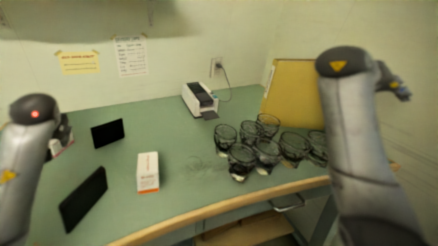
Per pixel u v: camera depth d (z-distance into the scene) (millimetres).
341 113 373
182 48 954
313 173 634
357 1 748
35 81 826
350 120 366
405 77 667
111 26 812
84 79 878
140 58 909
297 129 818
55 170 629
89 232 480
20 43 754
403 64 667
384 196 338
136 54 895
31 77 815
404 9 657
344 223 362
